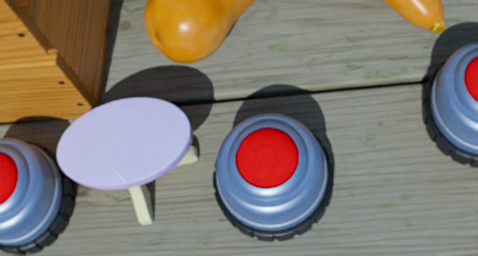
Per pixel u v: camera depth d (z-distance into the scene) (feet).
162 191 1.570
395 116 1.558
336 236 1.470
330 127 1.571
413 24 1.604
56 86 1.493
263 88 1.637
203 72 1.678
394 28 1.649
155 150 1.409
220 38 1.575
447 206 1.457
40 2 1.326
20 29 1.247
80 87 1.533
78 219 1.573
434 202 1.465
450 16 1.640
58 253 1.546
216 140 1.600
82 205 1.585
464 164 1.479
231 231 1.509
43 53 1.342
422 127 1.538
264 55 1.672
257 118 1.432
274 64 1.658
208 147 1.596
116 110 1.461
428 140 1.523
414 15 1.571
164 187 1.573
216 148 1.593
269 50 1.675
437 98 1.447
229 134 1.433
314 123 1.581
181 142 1.405
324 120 1.580
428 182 1.485
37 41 1.298
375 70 1.612
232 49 1.691
